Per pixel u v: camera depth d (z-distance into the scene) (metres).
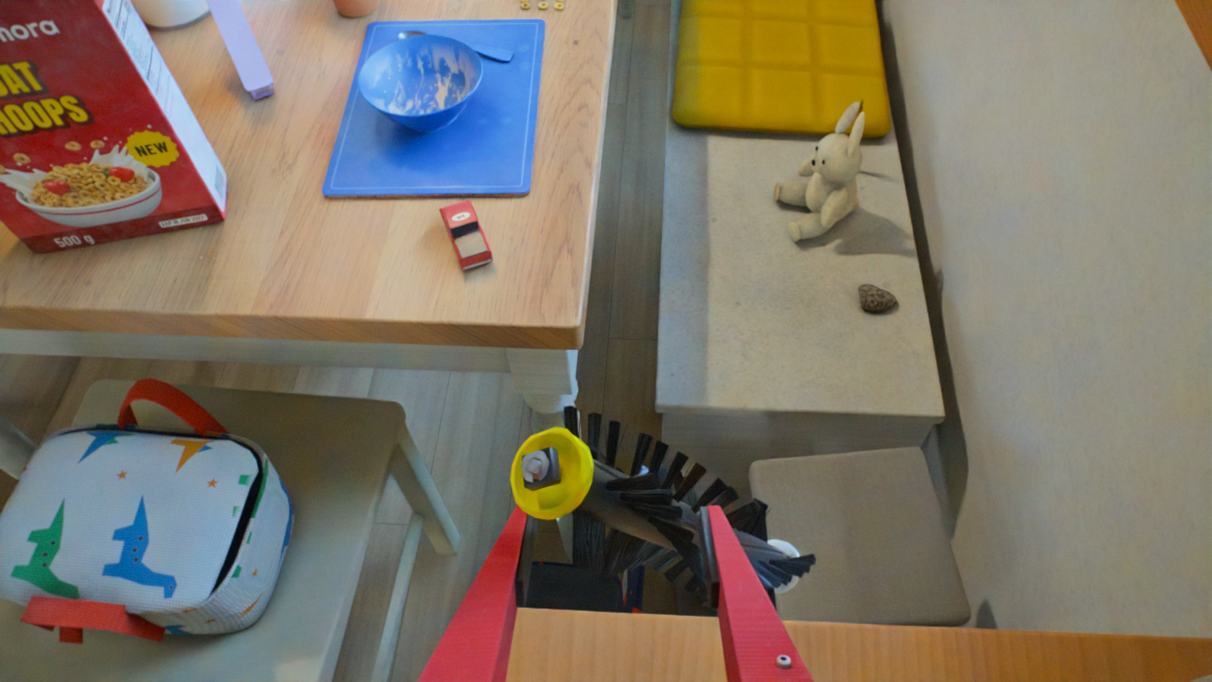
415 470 1.161
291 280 0.806
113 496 0.849
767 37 1.431
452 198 0.862
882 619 0.841
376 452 1.038
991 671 0.459
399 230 0.839
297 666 0.898
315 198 0.865
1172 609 0.659
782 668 0.160
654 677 0.459
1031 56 0.960
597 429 0.208
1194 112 0.655
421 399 1.601
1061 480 0.853
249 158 0.899
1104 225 0.787
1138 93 0.735
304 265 0.816
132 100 0.713
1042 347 0.909
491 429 1.564
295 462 1.032
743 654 0.164
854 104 1.104
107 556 0.815
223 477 0.865
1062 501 0.849
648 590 1.395
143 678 0.892
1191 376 0.648
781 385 1.097
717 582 0.191
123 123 0.729
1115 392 0.757
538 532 1.453
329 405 1.076
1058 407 0.866
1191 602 0.636
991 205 1.067
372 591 1.398
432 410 1.588
